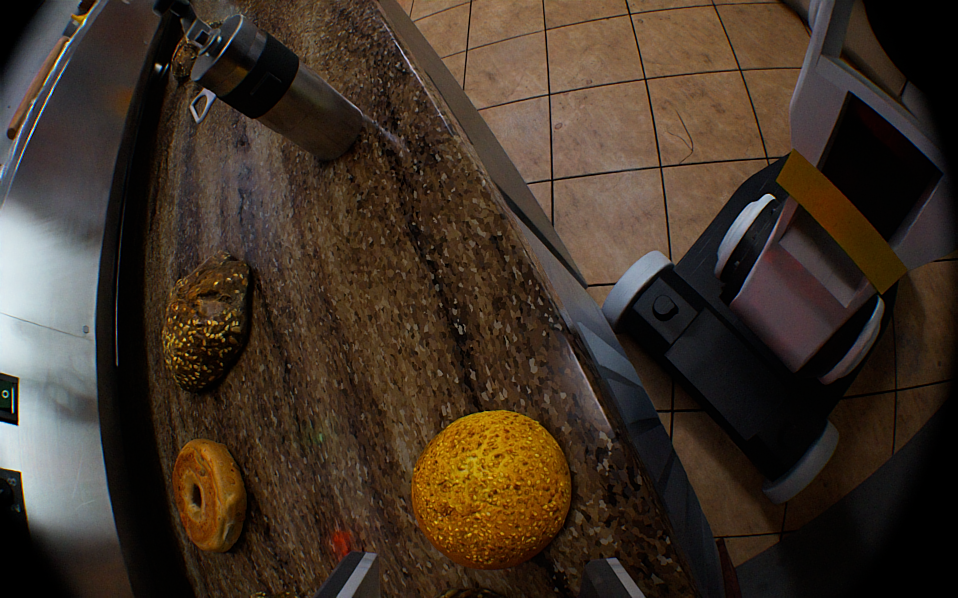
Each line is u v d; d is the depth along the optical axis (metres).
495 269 0.231
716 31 1.076
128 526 0.266
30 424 0.214
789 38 0.947
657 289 0.817
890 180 0.202
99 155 0.407
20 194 0.279
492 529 0.161
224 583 0.271
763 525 0.738
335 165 0.313
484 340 0.223
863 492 0.619
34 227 0.288
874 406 0.667
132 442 0.388
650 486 0.179
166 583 0.313
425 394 0.231
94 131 0.409
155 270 0.435
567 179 1.205
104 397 0.309
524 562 0.182
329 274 0.286
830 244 0.287
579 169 1.195
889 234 0.227
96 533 0.219
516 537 0.160
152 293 0.425
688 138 1.061
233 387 0.309
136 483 0.370
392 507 0.222
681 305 0.787
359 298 0.268
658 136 1.105
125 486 0.296
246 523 0.272
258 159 0.372
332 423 0.255
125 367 0.430
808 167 0.234
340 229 0.292
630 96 1.172
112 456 0.288
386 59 0.322
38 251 0.286
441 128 0.274
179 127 0.522
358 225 0.285
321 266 0.292
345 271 0.280
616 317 0.887
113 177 0.421
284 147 0.355
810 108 0.208
